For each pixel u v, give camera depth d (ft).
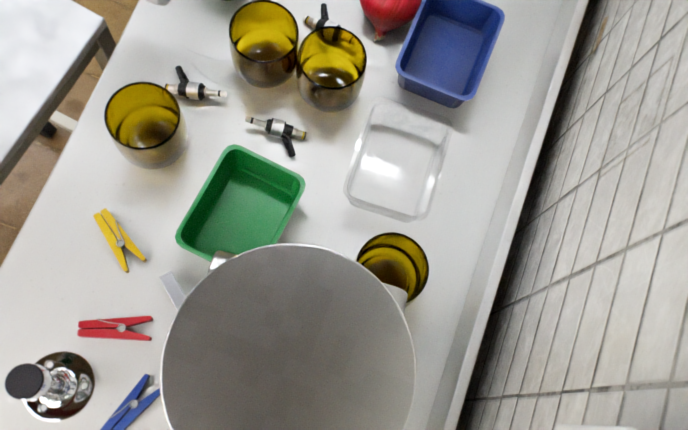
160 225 2.738
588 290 1.824
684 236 1.427
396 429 1.767
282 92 2.920
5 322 2.604
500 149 2.937
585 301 1.816
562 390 1.753
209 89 2.836
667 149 1.672
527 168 2.606
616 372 1.499
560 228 2.262
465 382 2.391
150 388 2.586
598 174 2.093
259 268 1.839
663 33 2.017
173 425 1.727
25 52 3.046
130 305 2.653
